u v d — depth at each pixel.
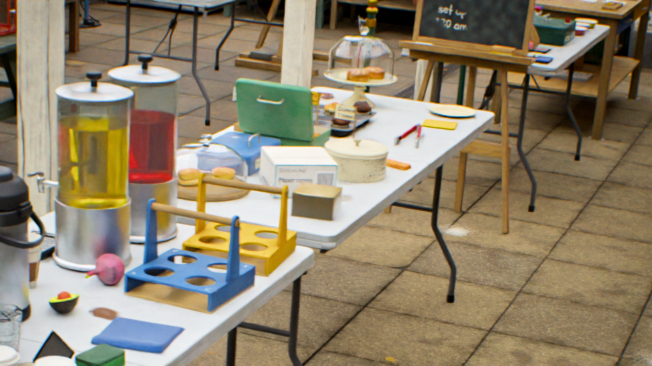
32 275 3.216
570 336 5.246
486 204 6.829
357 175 4.259
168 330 3.031
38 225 3.020
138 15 11.317
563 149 8.009
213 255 3.522
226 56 9.918
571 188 7.224
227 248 3.436
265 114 4.499
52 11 3.659
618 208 6.934
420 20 6.305
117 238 3.352
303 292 5.489
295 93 4.405
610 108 9.178
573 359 5.034
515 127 8.451
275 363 4.811
